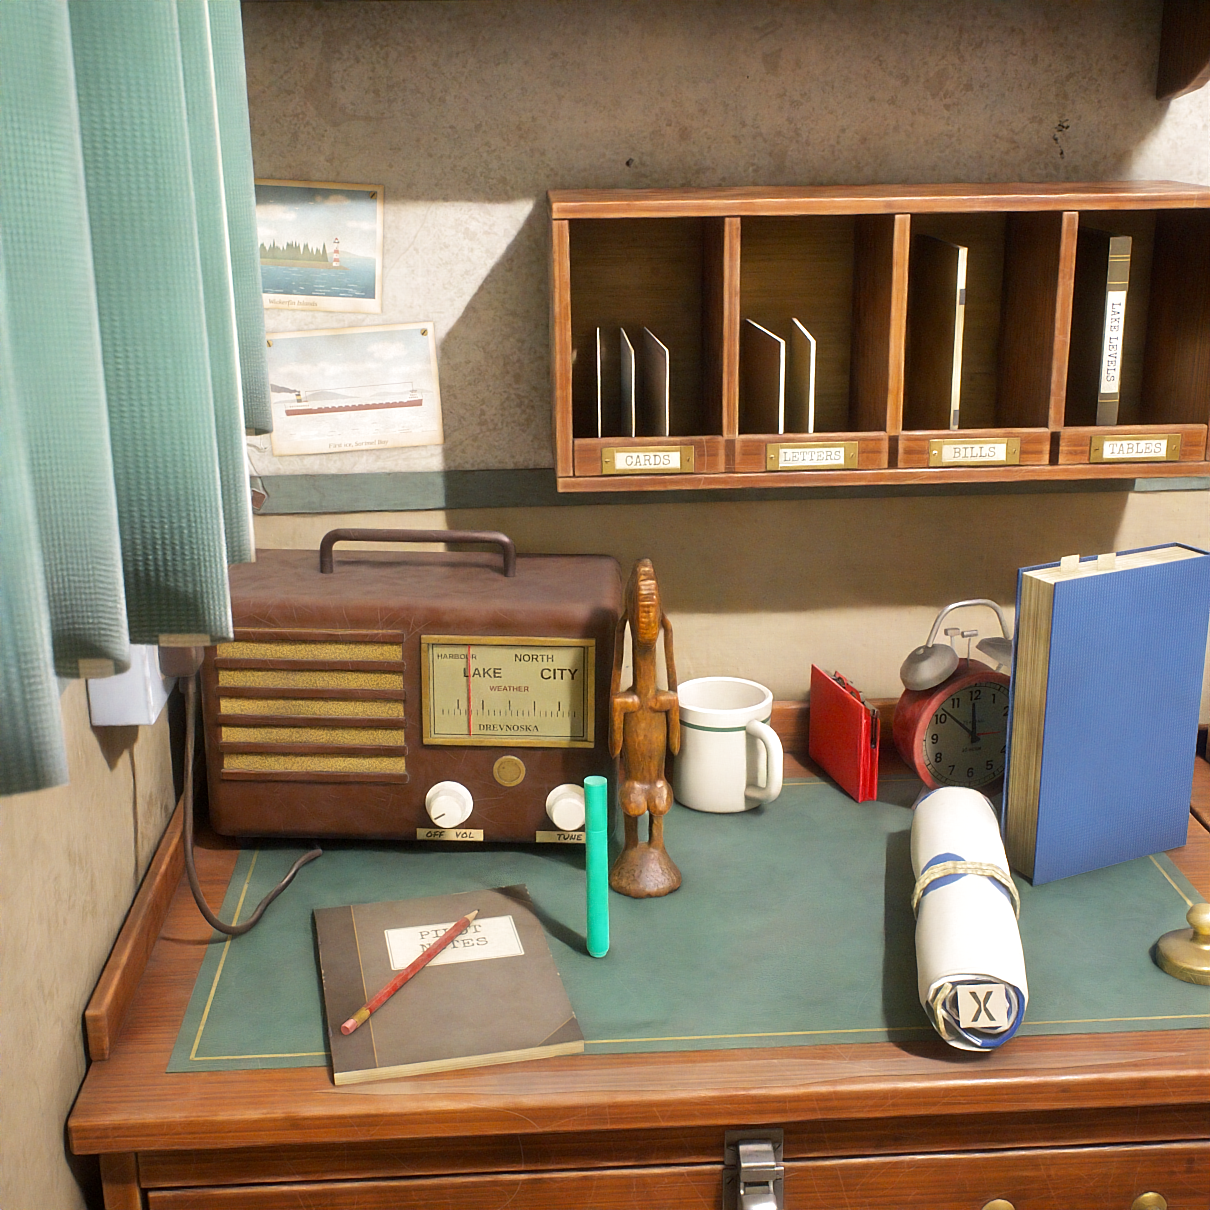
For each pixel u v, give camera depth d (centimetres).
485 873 124.4
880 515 141.6
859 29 129.7
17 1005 88.4
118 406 41.8
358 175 130.7
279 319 133.7
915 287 133.5
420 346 134.8
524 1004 105.3
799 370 130.2
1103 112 132.7
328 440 136.6
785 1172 101.6
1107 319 124.5
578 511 139.9
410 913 117.0
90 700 104.4
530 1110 96.9
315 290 133.0
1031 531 142.8
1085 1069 99.1
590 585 125.5
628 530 140.6
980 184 131.2
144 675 104.1
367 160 130.4
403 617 121.0
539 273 133.8
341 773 124.3
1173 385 131.7
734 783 133.1
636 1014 105.4
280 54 127.7
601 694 122.3
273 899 119.2
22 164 34.0
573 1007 106.2
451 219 132.1
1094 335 126.6
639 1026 104.0
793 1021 104.4
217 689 122.5
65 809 98.8
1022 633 118.7
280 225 131.3
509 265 133.5
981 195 119.4
